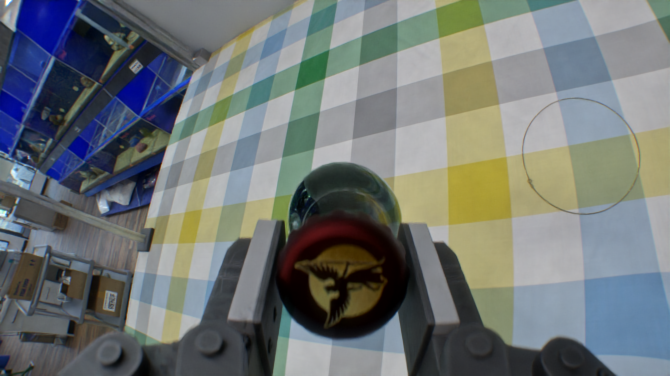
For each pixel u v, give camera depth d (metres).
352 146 0.508
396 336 0.362
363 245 0.072
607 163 0.292
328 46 0.641
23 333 2.891
